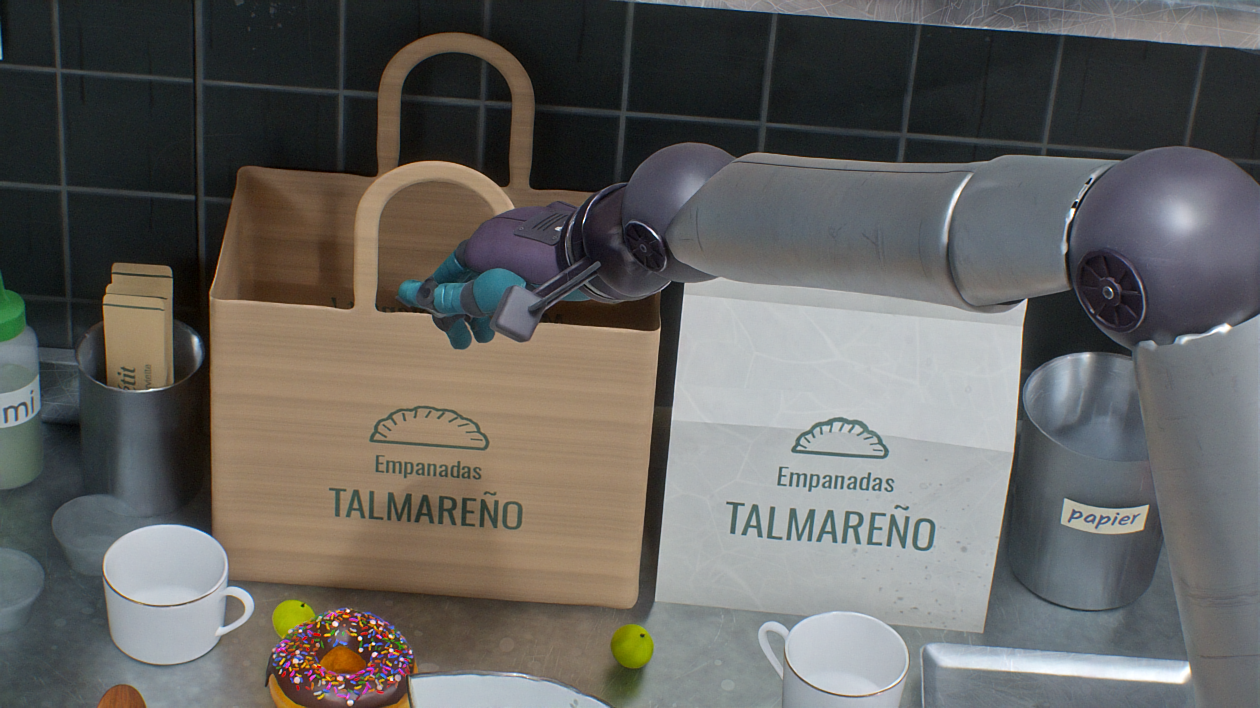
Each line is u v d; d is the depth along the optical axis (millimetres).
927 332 2349
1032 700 2373
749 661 2387
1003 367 2340
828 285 1730
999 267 1600
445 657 2368
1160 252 1520
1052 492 2401
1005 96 2368
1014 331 2350
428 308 1984
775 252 1737
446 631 2390
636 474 2346
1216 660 1593
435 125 2397
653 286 1874
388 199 2214
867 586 2411
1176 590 1603
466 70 2369
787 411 2332
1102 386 2474
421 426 2327
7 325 2400
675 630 2408
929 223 1640
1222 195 1528
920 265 1651
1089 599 2447
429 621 2397
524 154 2382
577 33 2347
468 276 1994
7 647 2344
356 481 2359
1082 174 1581
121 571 2366
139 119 2402
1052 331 2490
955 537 2378
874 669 2360
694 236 1780
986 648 2397
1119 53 2344
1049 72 2355
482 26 2347
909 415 2334
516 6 2336
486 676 2201
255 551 2401
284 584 2418
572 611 2416
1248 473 1553
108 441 2426
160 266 2407
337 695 2265
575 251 1880
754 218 1743
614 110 2386
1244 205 1531
